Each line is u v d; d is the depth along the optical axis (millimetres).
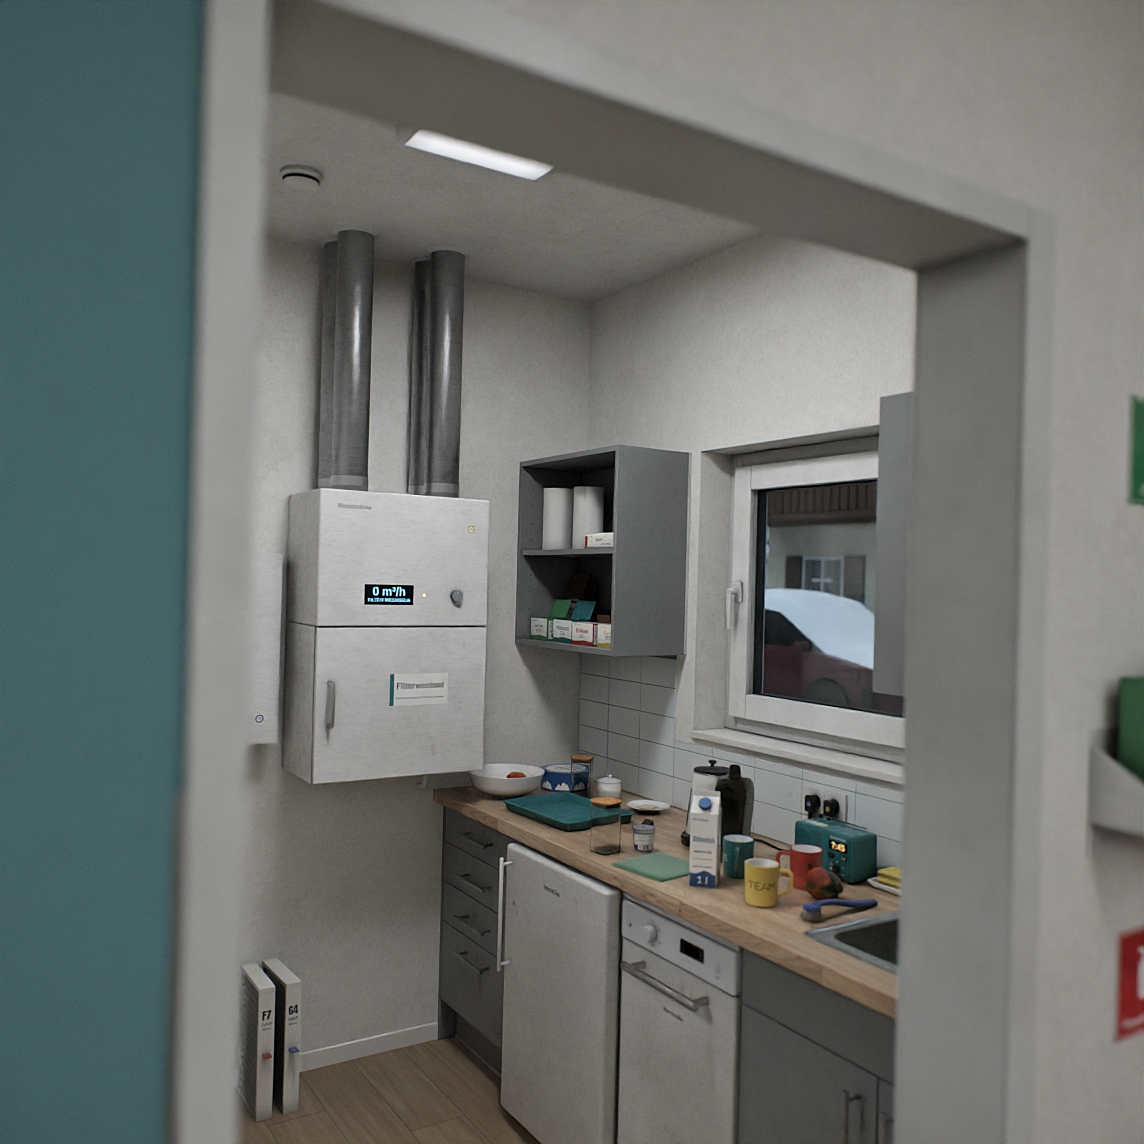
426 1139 2963
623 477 3231
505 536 3745
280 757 3306
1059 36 1269
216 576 717
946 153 1155
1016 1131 1229
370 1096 3200
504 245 3287
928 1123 1316
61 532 673
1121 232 1349
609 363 3814
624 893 2646
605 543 3369
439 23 804
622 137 975
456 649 3284
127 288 693
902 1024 1355
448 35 809
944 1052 1298
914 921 1342
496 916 3260
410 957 3560
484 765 3630
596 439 3877
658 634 3313
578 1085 2719
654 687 3519
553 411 3851
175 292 709
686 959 2414
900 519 2244
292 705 3219
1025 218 1219
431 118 945
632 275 3571
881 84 1095
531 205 2930
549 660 3854
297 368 3322
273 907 3299
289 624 3268
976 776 1268
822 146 1034
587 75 880
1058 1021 1291
